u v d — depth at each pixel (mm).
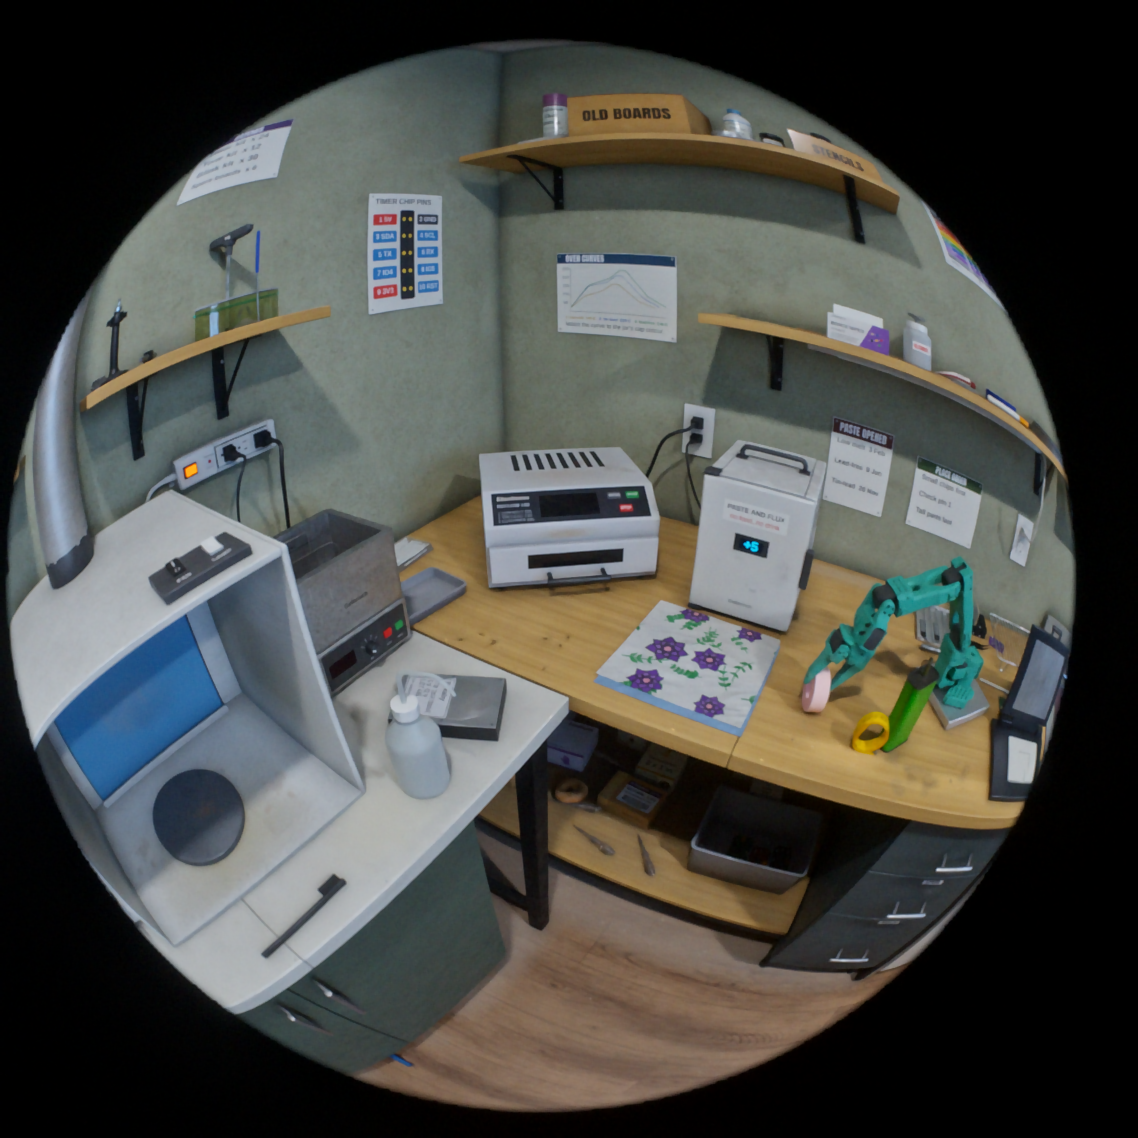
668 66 583
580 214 1023
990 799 434
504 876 1370
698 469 1189
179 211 428
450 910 688
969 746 560
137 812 480
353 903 461
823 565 1069
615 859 1177
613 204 969
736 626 891
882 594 592
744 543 829
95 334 414
